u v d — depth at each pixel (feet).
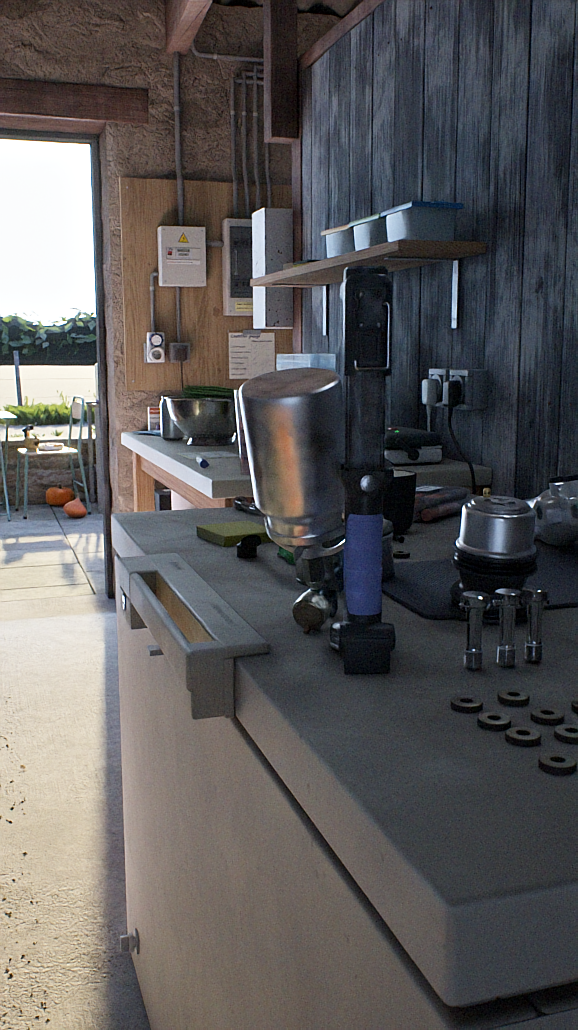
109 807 8.090
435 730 2.372
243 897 3.067
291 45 9.834
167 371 13.804
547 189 5.836
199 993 3.864
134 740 5.274
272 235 10.321
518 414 6.305
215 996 3.567
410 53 7.492
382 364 2.658
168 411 8.749
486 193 6.521
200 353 13.910
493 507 3.239
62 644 12.626
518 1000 1.742
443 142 7.066
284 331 14.242
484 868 1.738
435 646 3.049
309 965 2.435
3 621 13.722
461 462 6.951
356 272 2.655
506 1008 1.721
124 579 4.103
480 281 6.660
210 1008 3.668
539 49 5.838
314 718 2.453
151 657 4.565
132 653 5.168
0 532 20.562
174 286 13.653
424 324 7.522
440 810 1.958
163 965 4.718
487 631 3.210
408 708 2.519
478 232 6.651
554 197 5.772
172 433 8.780
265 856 2.785
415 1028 1.818
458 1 6.745
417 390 7.693
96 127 13.458
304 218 10.042
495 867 1.741
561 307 5.763
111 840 7.541
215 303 13.867
